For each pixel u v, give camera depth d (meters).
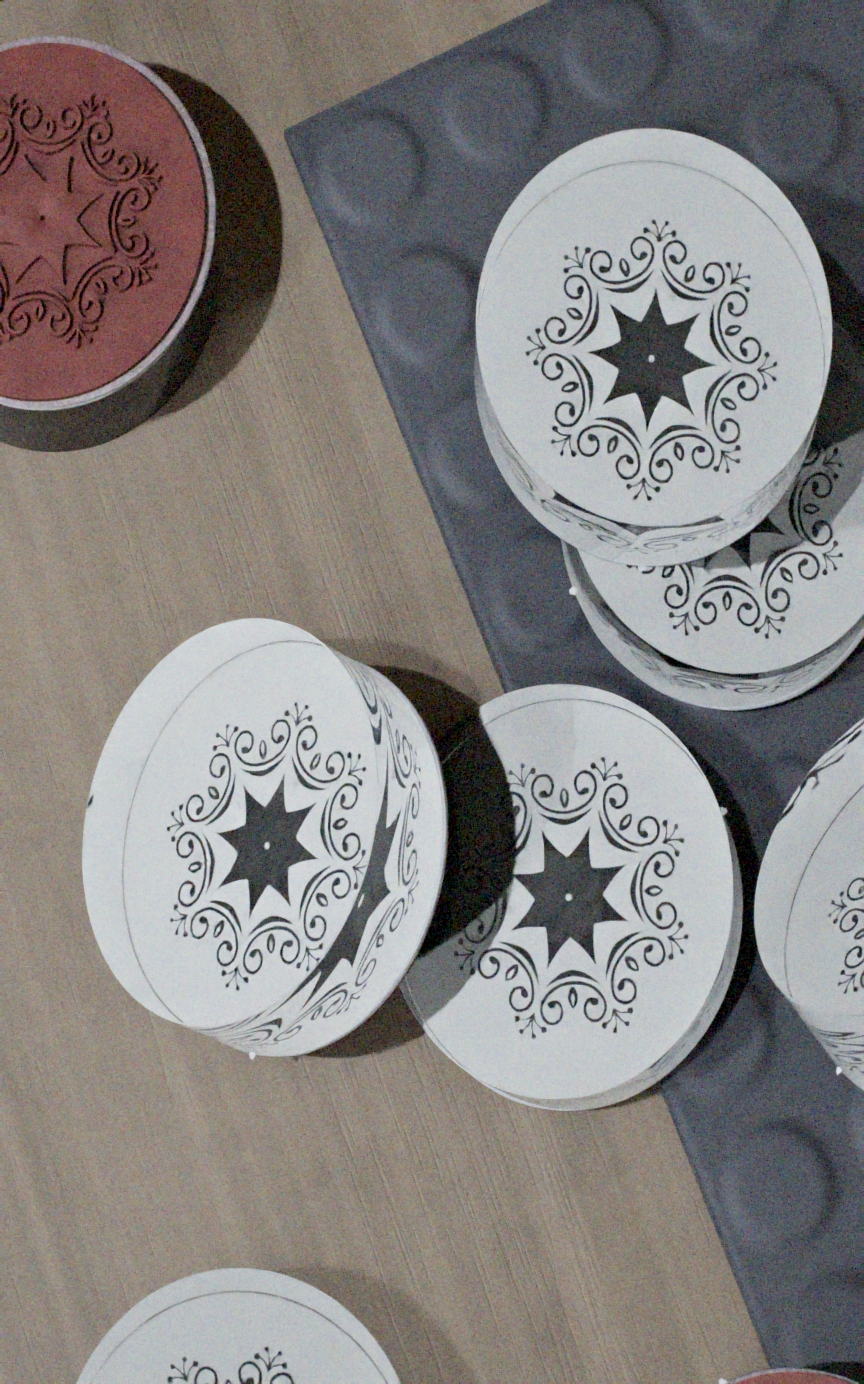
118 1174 0.587
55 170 0.600
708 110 0.622
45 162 0.601
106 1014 0.593
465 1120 0.589
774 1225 0.582
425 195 0.618
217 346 0.617
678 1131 0.586
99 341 0.594
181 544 0.609
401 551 0.609
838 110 0.622
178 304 0.595
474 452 0.609
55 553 0.609
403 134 0.620
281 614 0.607
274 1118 0.589
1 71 0.604
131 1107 0.590
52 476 0.612
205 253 0.599
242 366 0.616
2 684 0.604
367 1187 0.587
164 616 0.607
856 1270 0.580
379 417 0.614
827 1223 0.582
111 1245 0.585
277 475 0.612
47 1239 0.585
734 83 0.623
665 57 0.624
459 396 0.611
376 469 0.612
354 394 0.615
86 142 0.600
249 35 0.629
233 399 0.615
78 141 0.601
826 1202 0.583
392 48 0.628
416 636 0.606
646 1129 0.589
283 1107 0.590
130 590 0.608
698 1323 0.583
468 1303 0.583
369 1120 0.589
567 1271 0.584
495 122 0.621
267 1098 0.590
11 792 0.601
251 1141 0.589
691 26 0.625
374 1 0.630
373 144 0.620
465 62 0.623
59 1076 0.591
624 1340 0.582
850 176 0.619
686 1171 0.588
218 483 0.612
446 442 0.609
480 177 0.619
